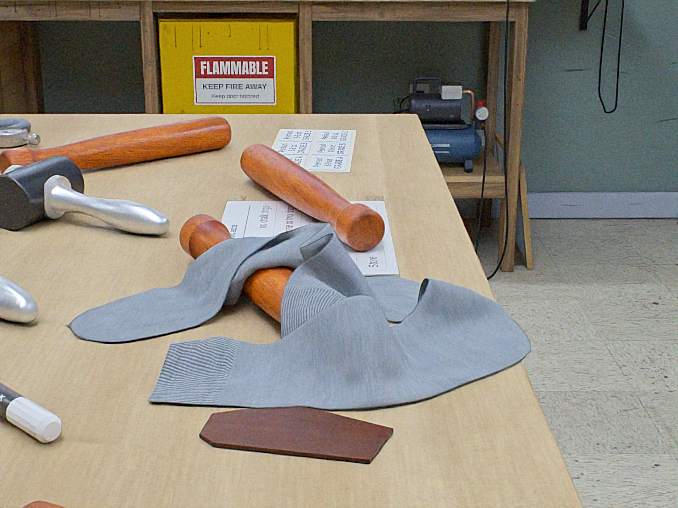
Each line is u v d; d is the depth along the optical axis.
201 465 0.561
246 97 3.235
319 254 0.707
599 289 3.284
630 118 3.861
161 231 0.912
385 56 3.768
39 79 3.714
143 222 0.910
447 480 0.547
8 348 0.699
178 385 0.643
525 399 0.634
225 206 1.007
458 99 3.317
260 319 0.748
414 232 0.935
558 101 3.835
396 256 0.874
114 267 0.847
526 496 0.534
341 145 1.234
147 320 0.735
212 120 1.200
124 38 3.727
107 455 0.570
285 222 0.949
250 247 0.755
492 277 3.380
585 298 3.213
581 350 2.855
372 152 1.210
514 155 3.295
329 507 0.523
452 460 0.566
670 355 2.828
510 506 0.525
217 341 0.673
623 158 3.910
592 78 3.810
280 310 0.707
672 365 2.769
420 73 3.790
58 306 0.769
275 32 3.173
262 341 0.712
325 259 0.707
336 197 0.913
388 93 3.812
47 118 1.375
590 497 2.173
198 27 3.163
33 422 0.578
